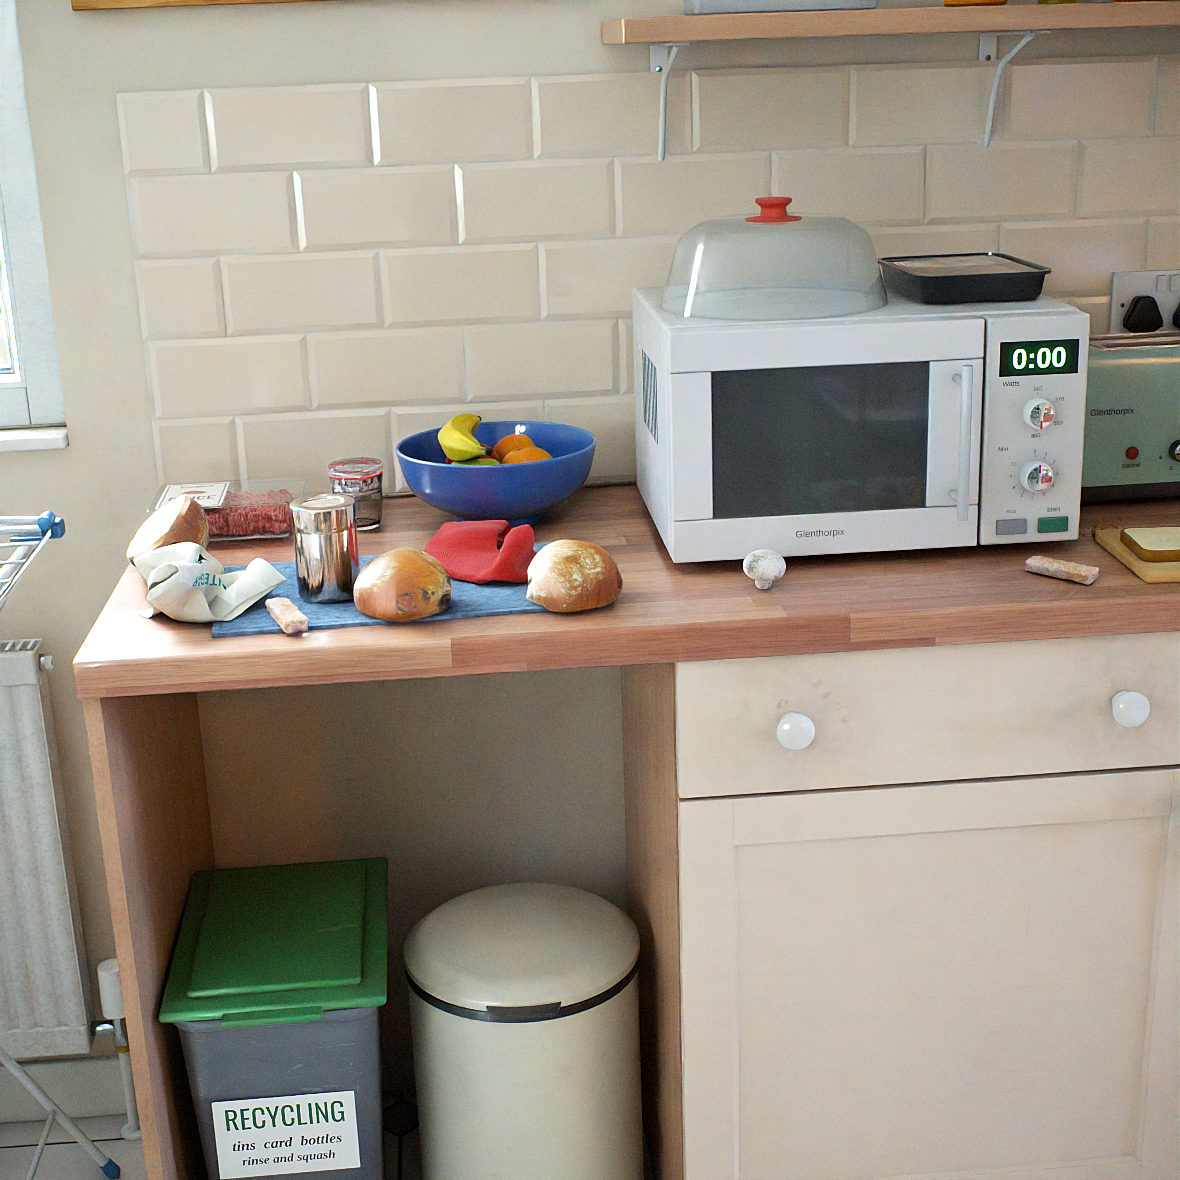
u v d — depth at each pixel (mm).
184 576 1763
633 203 2188
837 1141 1968
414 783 2412
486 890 2210
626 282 2218
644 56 2142
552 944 2057
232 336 2198
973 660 1796
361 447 2253
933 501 1896
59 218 2142
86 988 2403
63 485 2243
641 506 2186
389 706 2374
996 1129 1982
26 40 2076
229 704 2353
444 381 2236
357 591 1778
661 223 2199
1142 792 1860
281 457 2248
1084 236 2249
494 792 2426
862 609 1765
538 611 1793
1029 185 2223
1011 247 2246
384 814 2422
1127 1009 1948
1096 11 1943
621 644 1736
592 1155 2081
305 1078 1942
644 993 2315
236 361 2206
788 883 1863
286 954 1987
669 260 2214
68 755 2356
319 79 2118
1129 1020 1953
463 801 2426
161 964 1970
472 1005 1998
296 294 2187
